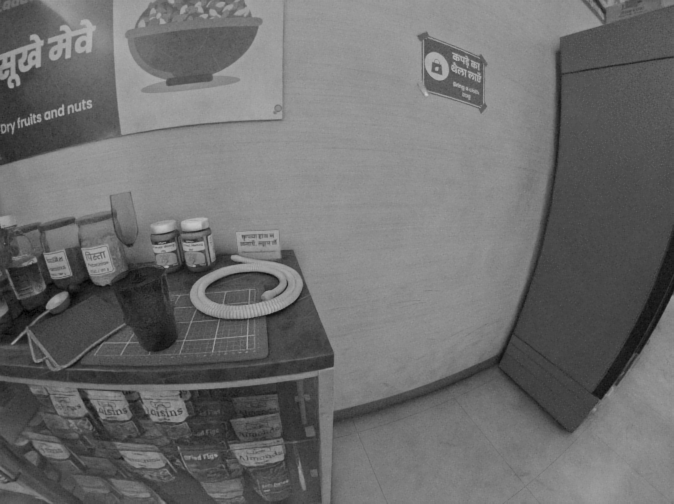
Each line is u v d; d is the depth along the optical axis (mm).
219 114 550
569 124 750
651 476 391
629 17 352
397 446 926
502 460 752
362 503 684
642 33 338
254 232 615
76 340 271
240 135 588
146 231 599
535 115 798
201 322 369
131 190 552
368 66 600
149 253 620
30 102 361
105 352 270
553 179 950
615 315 628
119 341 298
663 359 913
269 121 595
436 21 582
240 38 490
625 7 371
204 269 562
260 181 643
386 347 975
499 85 711
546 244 979
